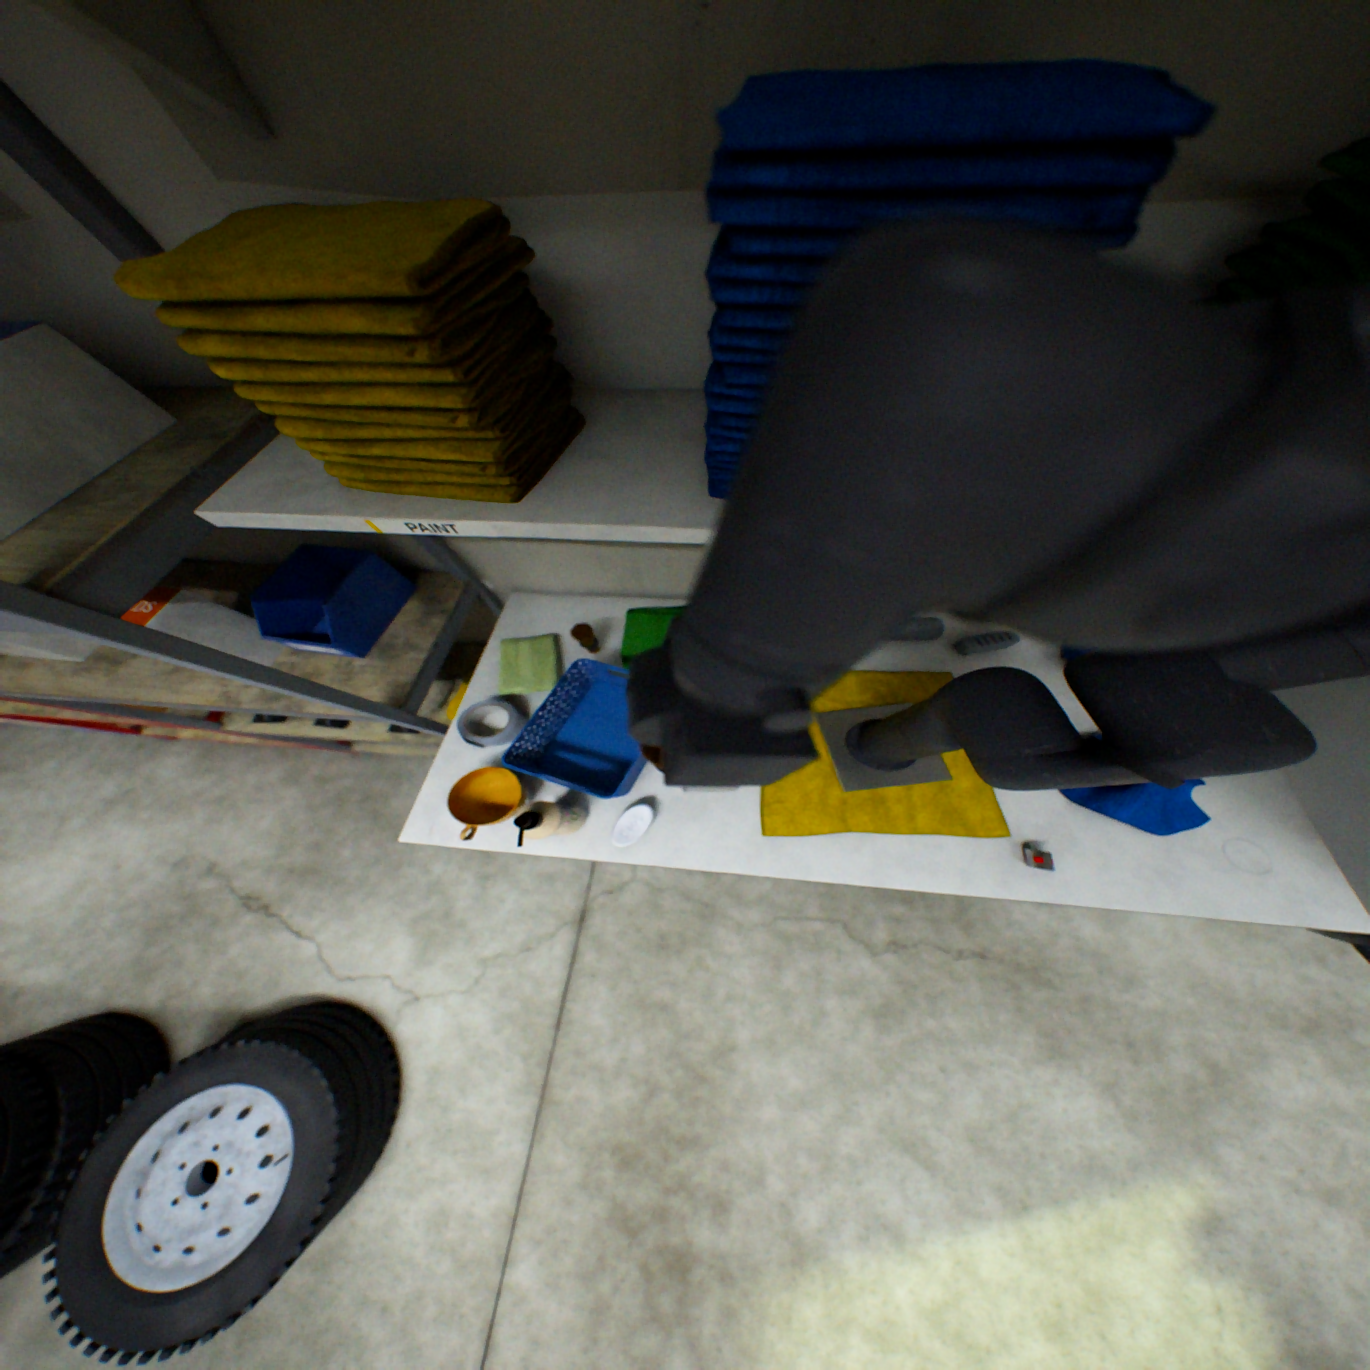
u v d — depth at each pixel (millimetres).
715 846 594
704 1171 1003
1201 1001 1134
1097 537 71
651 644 728
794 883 1314
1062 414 55
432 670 718
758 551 90
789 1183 989
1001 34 216
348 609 653
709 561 110
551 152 269
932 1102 1051
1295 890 543
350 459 307
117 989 1230
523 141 265
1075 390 52
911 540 74
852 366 58
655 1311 900
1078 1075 1067
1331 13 204
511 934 1269
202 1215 862
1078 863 568
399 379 239
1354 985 1141
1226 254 289
